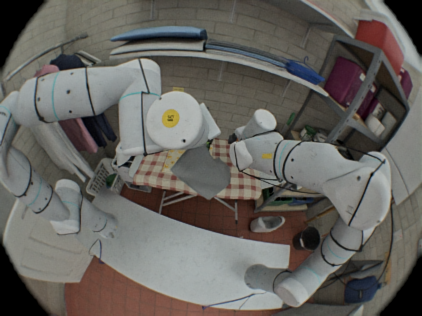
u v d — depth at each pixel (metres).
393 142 0.349
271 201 1.197
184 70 0.742
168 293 0.424
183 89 0.844
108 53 0.583
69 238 0.528
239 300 0.437
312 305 0.551
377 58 0.178
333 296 0.503
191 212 1.389
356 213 0.117
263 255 0.620
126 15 0.409
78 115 0.172
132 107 0.217
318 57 0.562
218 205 1.490
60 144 0.372
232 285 0.497
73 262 0.518
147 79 0.228
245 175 0.738
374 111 0.494
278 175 0.308
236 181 0.704
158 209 1.341
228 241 0.663
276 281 0.319
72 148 0.437
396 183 0.300
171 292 0.432
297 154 0.246
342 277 0.521
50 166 0.571
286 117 0.958
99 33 0.446
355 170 0.138
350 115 0.439
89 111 0.182
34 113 0.085
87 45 0.480
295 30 0.474
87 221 0.372
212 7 0.439
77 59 0.337
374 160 0.126
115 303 0.540
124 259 0.487
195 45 0.447
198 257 0.584
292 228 1.379
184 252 0.591
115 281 0.716
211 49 0.471
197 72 0.753
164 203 1.326
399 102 0.296
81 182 0.986
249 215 1.454
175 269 0.521
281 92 0.809
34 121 0.093
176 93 0.198
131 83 0.213
